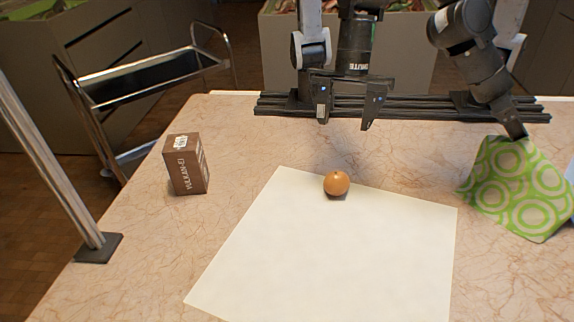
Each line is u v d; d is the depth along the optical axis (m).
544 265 0.533
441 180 0.695
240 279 0.539
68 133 2.244
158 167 0.772
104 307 0.513
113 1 2.290
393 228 0.604
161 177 0.744
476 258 0.549
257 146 0.817
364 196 0.669
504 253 0.554
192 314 0.498
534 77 2.654
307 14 0.781
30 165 2.318
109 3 2.250
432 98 0.923
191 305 0.509
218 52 3.791
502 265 0.537
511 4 0.690
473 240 0.576
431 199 0.655
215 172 0.749
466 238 0.580
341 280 0.529
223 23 4.620
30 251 1.744
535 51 2.653
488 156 0.624
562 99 0.925
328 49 0.830
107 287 0.539
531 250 0.556
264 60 1.804
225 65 1.747
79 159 2.345
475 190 0.653
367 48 0.548
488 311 0.481
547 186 0.563
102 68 2.203
